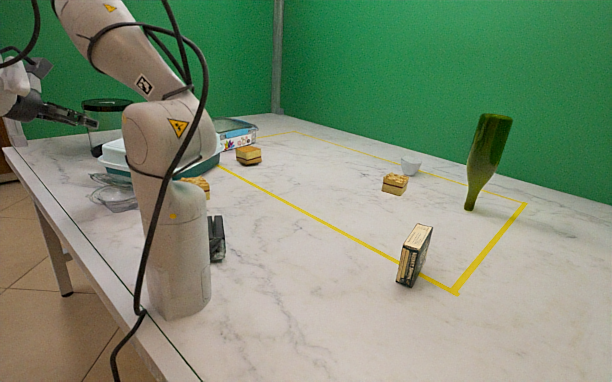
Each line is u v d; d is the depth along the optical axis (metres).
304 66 1.848
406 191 1.077
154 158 0.402
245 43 1.780
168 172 0.405
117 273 0.605
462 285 0.654
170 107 0.418
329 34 1.683
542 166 1.211
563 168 1.170
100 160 0.914
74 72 1.270
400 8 1.410
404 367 0.473
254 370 0.450
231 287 0.596
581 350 0.528
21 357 1.195
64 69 1.244
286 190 1.006
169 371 0.442
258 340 0.495
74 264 1.681
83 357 1.215
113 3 0.463
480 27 1.230
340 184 1.086
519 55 1.172
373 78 1.580
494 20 1.195
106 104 1.080
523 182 1.253
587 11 1.027
